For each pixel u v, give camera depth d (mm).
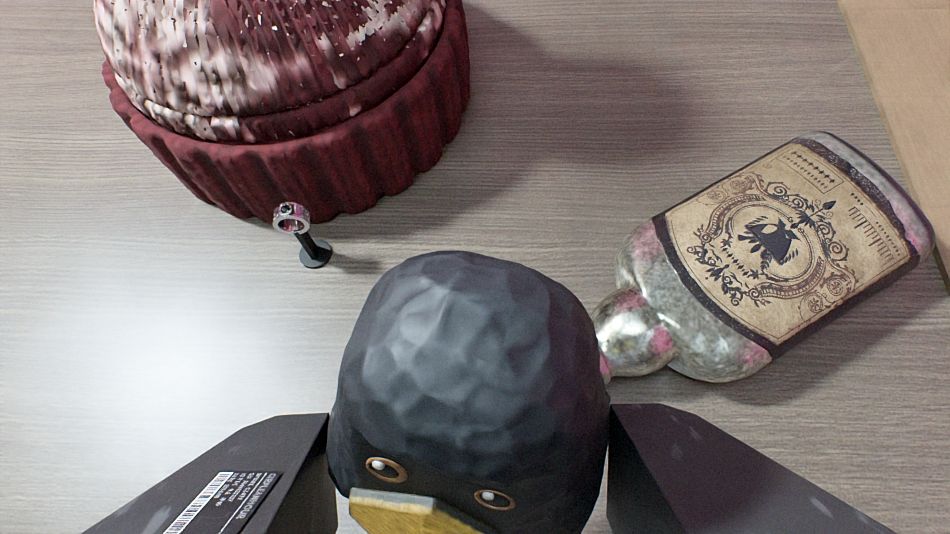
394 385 57
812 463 246
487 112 351
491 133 343
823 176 265
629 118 342
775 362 268
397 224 316
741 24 375
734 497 78
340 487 89
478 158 335
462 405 56
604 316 246
